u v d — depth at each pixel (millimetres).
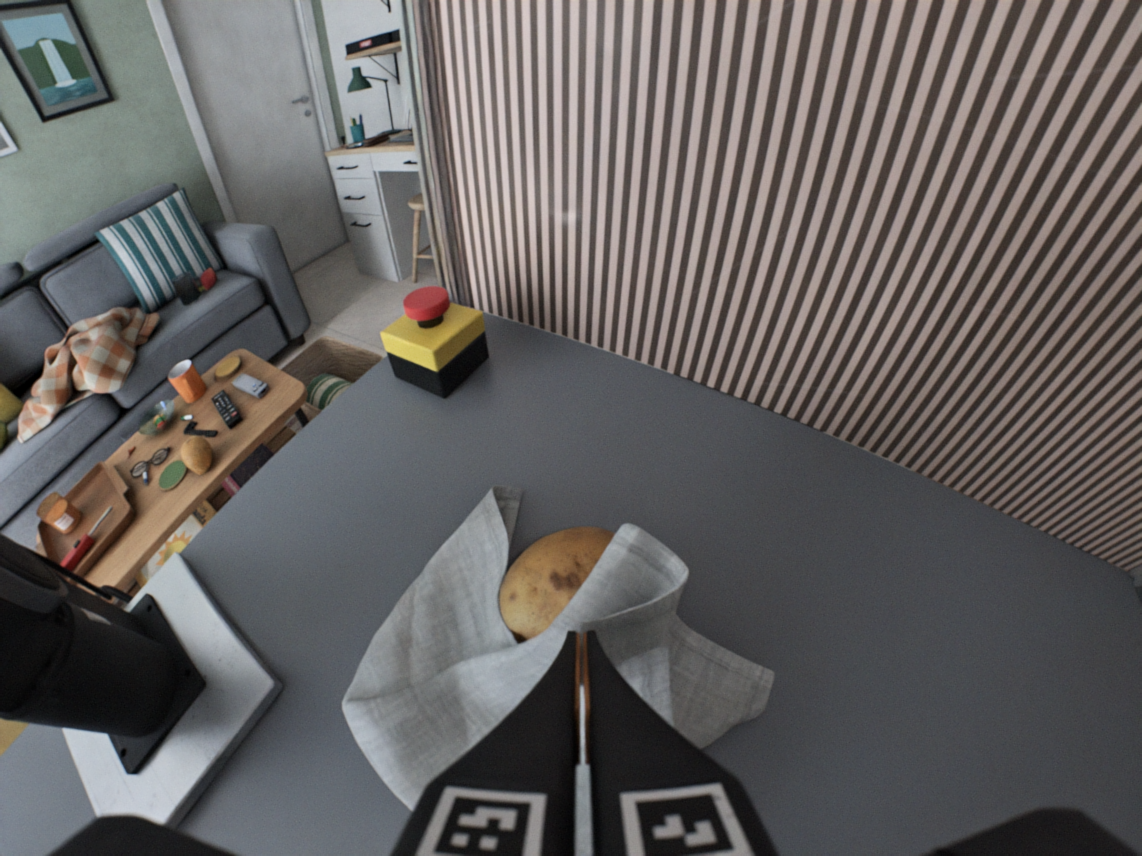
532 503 290
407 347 333
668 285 326
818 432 336
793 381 322
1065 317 160
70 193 924
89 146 912
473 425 339
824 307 267
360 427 337
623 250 324
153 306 1179
